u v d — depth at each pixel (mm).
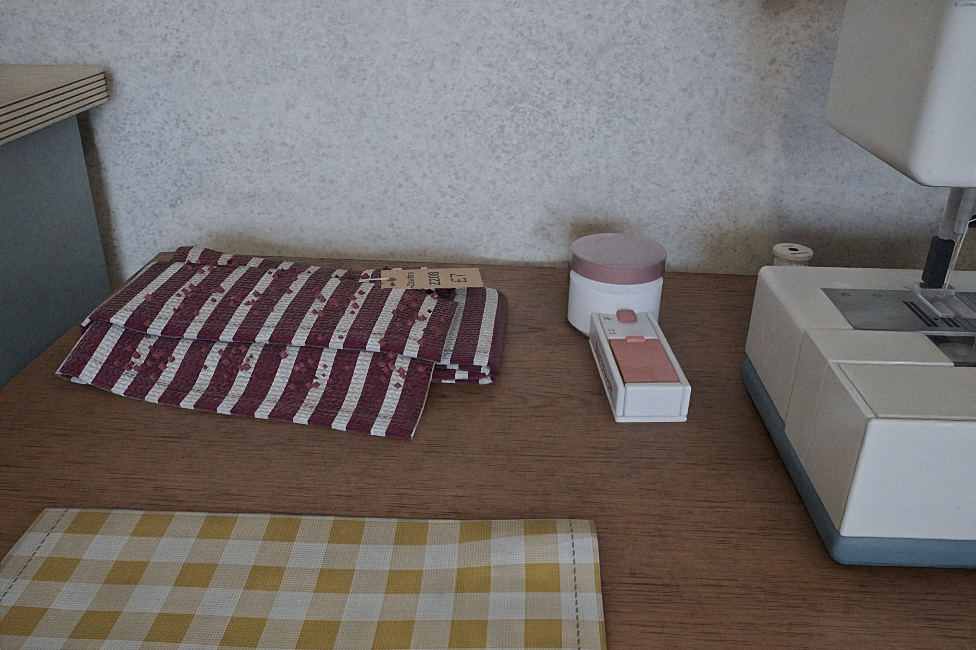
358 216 707
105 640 323
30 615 333
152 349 509
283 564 363
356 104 666
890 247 694
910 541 359
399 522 391
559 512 403
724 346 565
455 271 595
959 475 341
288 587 351
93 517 388
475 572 359
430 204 699
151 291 547
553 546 365
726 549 381
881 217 683
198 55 655
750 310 619
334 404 479
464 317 563
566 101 656
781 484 427
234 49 652
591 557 361
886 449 336
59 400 485
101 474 422
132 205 714
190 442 450
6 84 565
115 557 364
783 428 437
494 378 509
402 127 672
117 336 513
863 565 374
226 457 438
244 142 684
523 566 359
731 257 706
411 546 375
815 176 671
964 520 351
